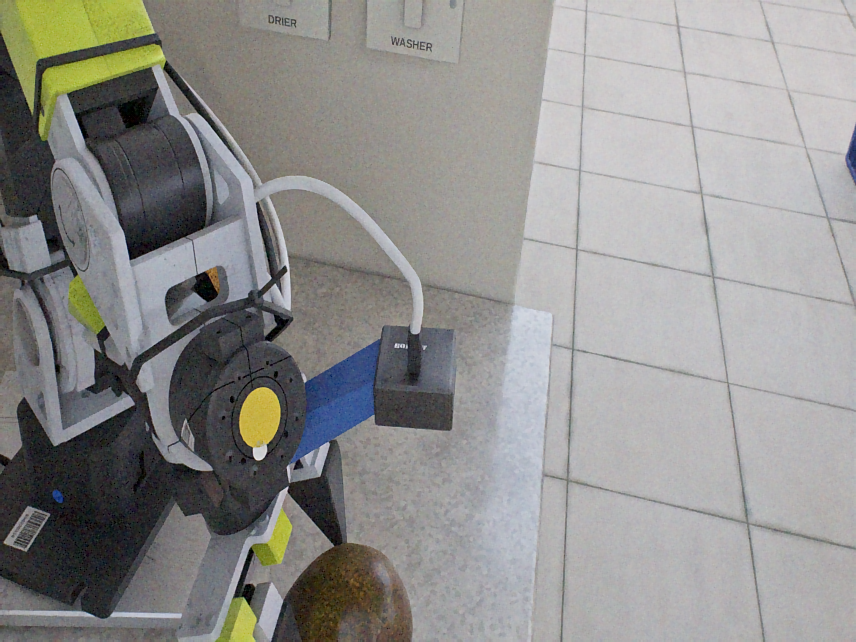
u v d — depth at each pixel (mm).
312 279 916
